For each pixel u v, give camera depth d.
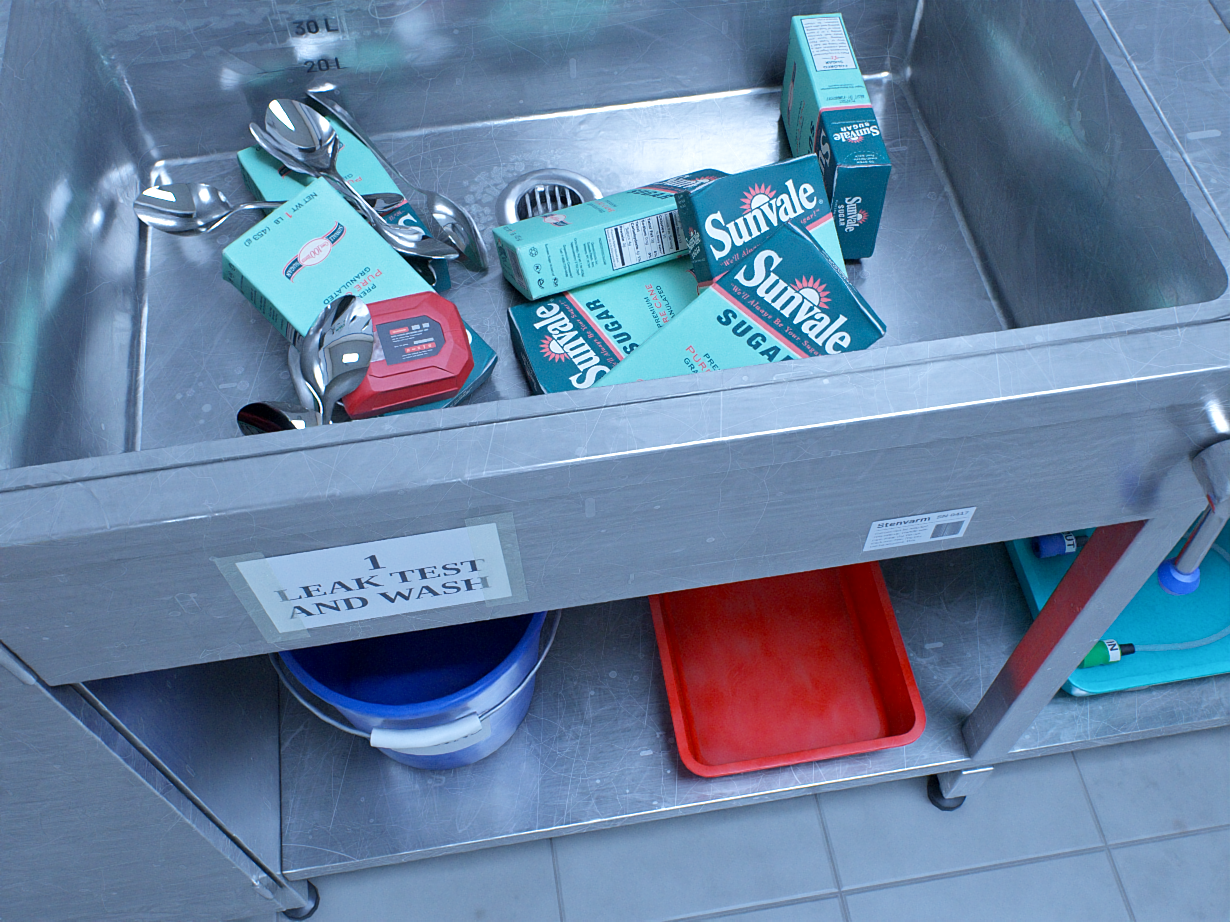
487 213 0.953
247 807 1.078
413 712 1.000
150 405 0.860
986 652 1.276
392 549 0.619
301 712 1.251
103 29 0.881
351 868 1.188
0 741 0.741
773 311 0.739
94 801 0.852
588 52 0.966
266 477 0.569
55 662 0.665
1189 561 0.716
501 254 0.889
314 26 0.907
